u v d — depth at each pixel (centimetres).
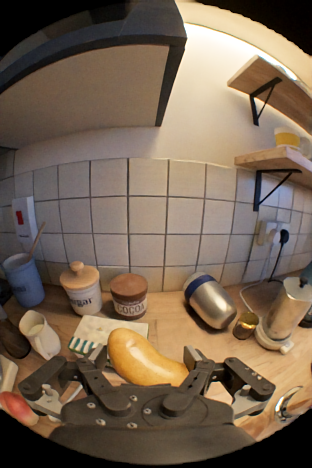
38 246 39.7
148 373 8.4
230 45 16.9
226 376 6.3
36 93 9.5
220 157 36.3
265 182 38.1
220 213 40.4
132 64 9.4
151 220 39.9
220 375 6.5
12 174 31.5
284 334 18.9
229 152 35.8
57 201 36.3
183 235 41.7
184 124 33.0
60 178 34.3
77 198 36.9
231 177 37.4
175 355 24.5
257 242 44.1
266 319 25.1
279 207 41.5
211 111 31.6
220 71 25.3
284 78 10.6
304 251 49.3
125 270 43.9
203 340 28.0
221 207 39.9
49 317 30.4
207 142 34.8
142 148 34.7
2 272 38.0
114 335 11.6
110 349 10.3
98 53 6.2
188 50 21.5
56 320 30.2
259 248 45.3
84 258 42.0
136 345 10.7
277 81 13.5
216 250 43.9
